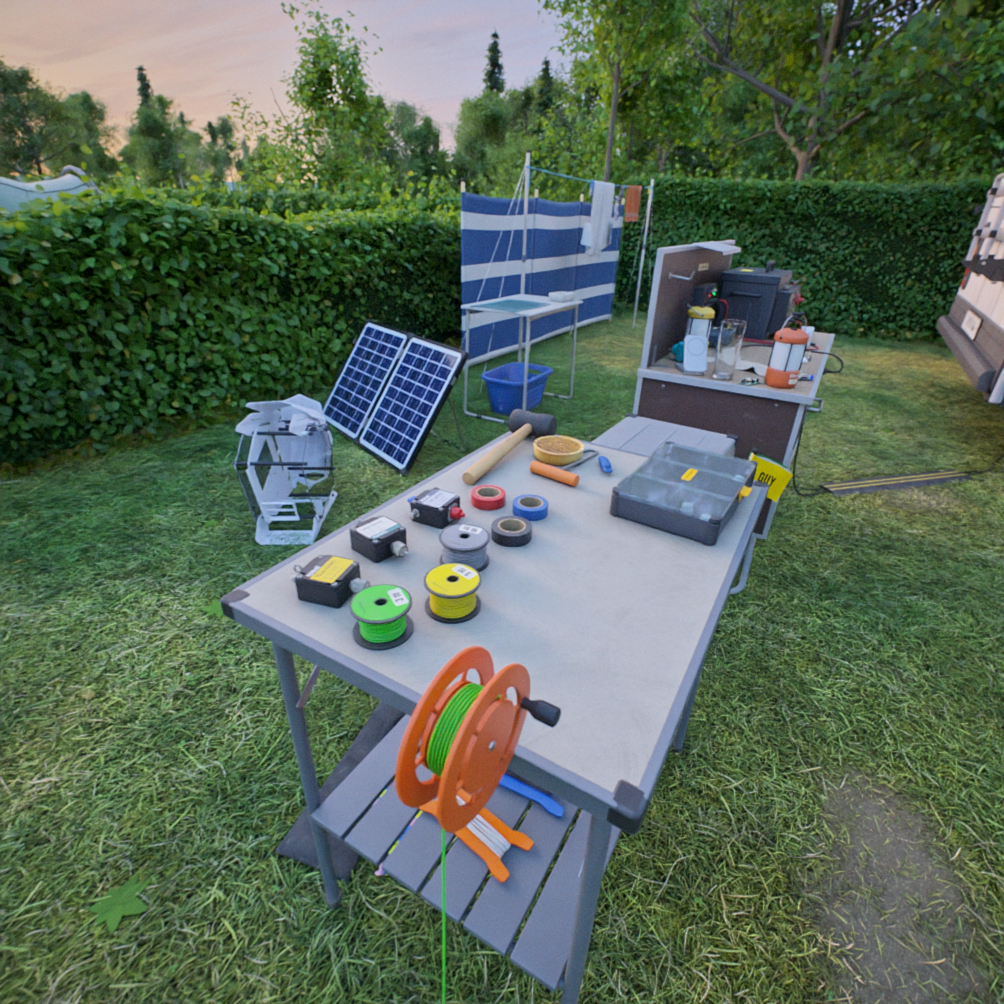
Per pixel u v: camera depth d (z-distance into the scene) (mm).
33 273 2170
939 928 1032
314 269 3267
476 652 441
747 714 1465
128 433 2680
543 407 3692
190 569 1958
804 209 5884
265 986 924
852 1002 929
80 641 1606
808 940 1008
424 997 918
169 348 2731
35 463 2462
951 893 1086
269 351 3281
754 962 961
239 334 3059
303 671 1541
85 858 1091
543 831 866
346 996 916
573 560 786
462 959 964
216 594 1839
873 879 1105
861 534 2334
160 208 2627
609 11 5913
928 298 5741
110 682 1476
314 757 1309
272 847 1121
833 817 1208
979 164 7190
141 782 1229
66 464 2521
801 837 1171
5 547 2029
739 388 1563
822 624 1803
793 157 31662
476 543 741
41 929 985
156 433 2852
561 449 1086
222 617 1738
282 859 1103
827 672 1604
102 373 2546
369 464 2804
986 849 1156
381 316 4000
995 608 1889
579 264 5634
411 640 630
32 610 1733
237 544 2089
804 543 2246
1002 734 1434
